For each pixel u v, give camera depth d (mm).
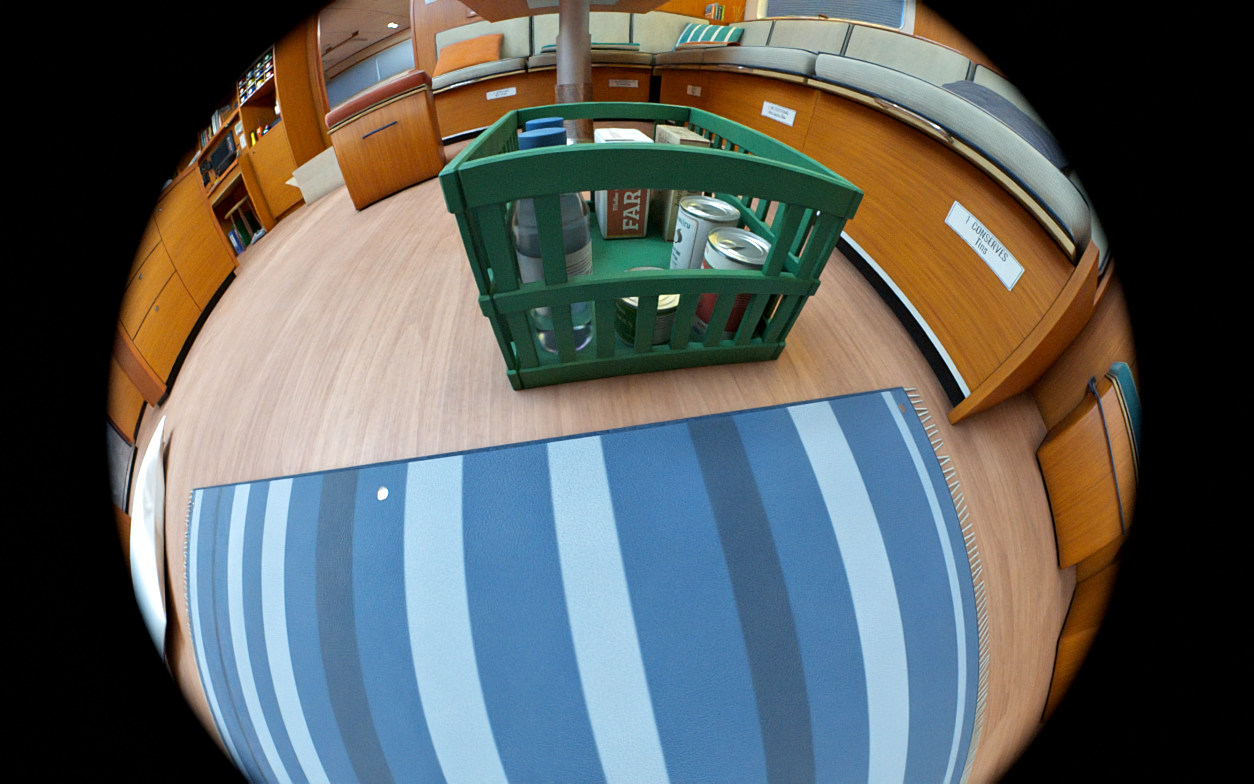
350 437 277
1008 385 243
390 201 656
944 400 342
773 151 224
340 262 480
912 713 135
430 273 420
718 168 149
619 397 312
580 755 152
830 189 157
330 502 233
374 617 188
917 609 198
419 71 363
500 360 331
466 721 157
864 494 262
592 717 170
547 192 150
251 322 409
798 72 302
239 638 113
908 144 220
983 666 131
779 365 344
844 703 162
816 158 440
